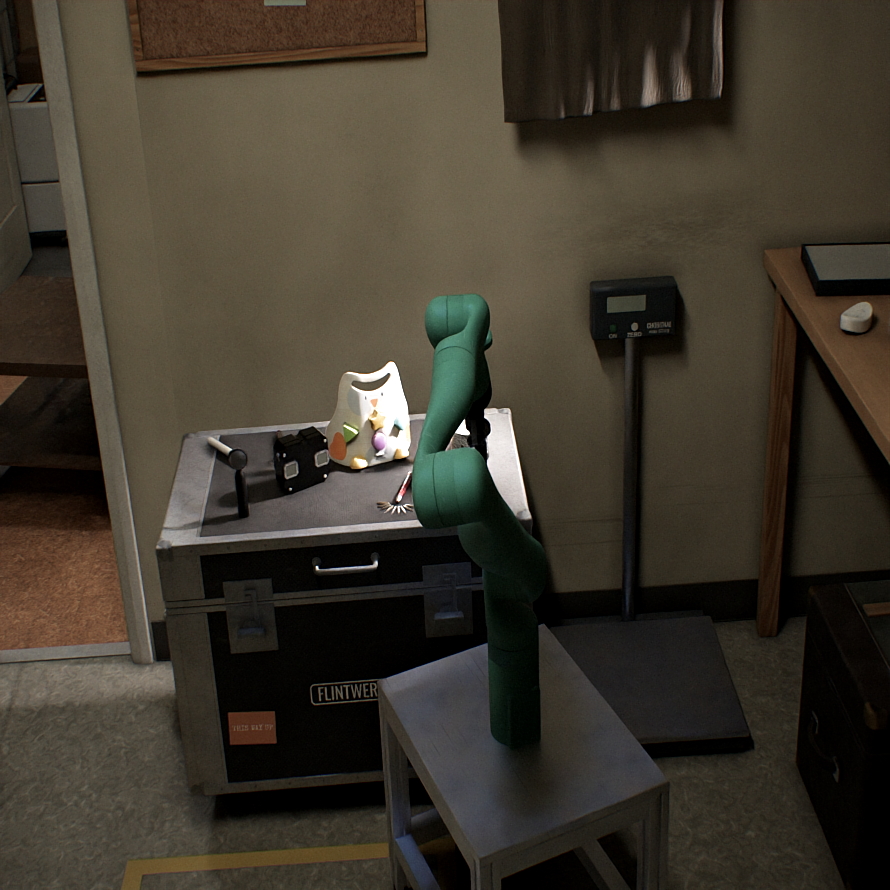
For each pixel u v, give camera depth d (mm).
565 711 2410
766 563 3248
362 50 2818
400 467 2801
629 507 3204
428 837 2652
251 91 2860
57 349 3880
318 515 2658
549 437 3191
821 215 3002
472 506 1827
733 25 2837
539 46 2753
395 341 3087
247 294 3033
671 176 2958
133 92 2854
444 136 2909
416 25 2802
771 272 2942
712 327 3097
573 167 2944
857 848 2553
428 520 1846
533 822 2181
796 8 2828
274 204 2956
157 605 3337
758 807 2838
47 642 3486
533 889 2682
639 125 2913
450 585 2653
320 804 2921
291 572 2626
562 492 3249
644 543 3309
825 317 2674
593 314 3002
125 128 2883
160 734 3150
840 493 3272
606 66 2776
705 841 2764
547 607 3367
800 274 2867
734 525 3297
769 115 2913
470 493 1819
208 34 2802
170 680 3321
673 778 2926
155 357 3085
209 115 2877
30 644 3482
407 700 2462
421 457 1869
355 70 2850
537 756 2314
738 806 2843
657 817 2272
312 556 2615
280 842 2832
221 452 2902
